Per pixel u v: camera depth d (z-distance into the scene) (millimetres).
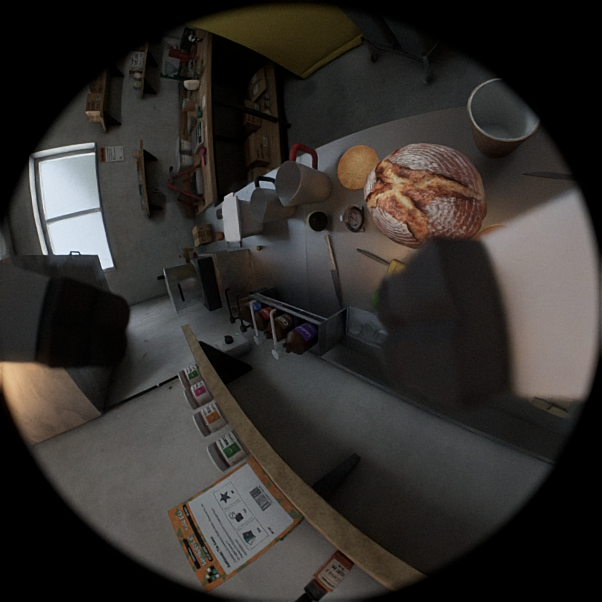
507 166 146
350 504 190
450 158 173
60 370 227
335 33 463
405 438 284
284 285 742
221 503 115
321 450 292
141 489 181
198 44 550
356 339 528
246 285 923
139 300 1333
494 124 125
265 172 1423
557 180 90
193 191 1284
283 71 1022
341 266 500
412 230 259
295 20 373
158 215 1265
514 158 131
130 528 109
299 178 440
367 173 341
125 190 992
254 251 837
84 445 216
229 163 1549
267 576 92
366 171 341
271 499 125
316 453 287
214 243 1255
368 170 336
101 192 857
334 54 654
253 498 124
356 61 637
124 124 748
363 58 596
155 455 255
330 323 487
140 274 1292
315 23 394
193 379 357
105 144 722
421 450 251
